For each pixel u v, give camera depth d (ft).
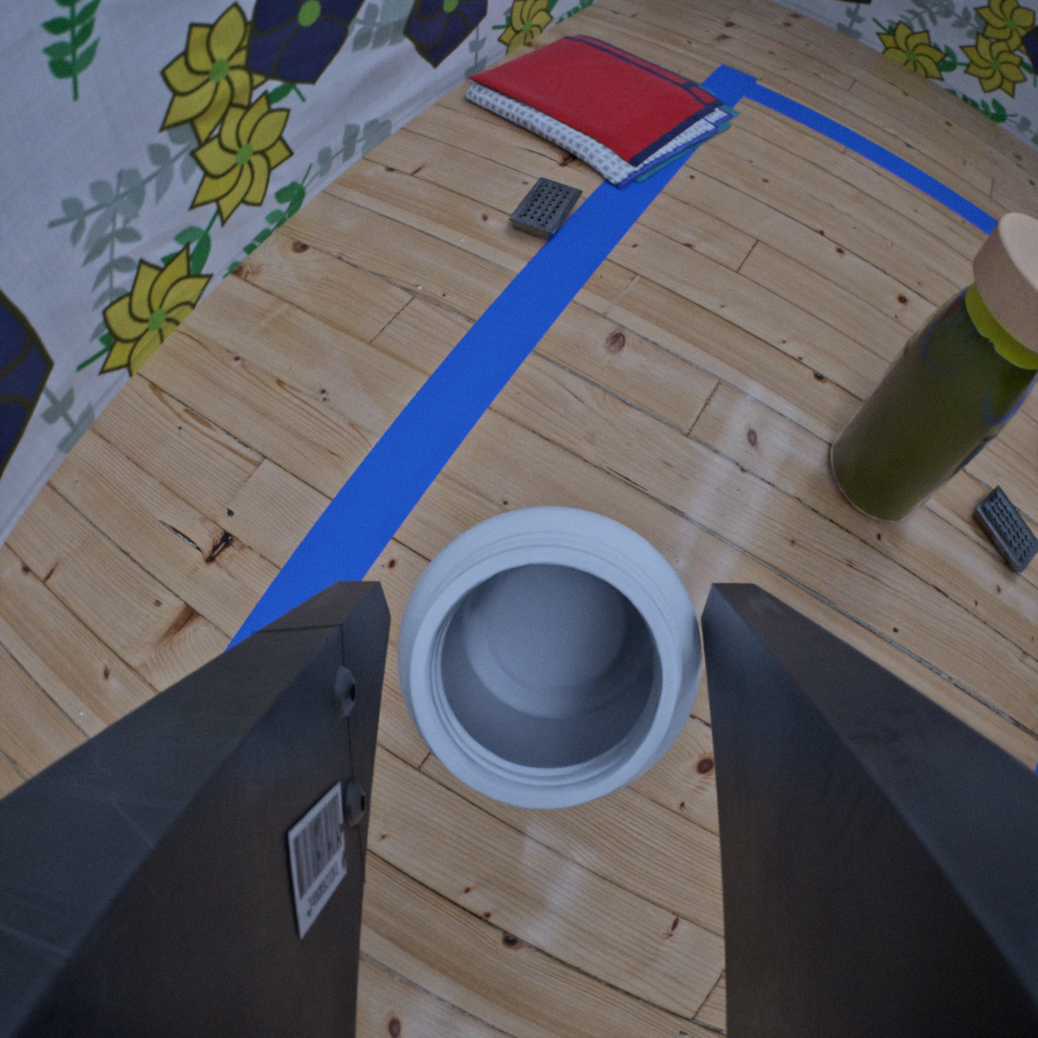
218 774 0.164
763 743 0.256
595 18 1.976
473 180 1.570
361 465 1.265
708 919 1.014
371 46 1.325
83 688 1.067
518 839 1.049
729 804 0.299
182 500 1.214
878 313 1.519
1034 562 1.304
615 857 1.047
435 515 1.240
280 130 1.272
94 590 1.135
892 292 1.554
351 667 0.300
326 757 0.259
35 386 1.058
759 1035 0.211
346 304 1.400
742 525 1.277
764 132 1.765
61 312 1.029
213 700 0.207
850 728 0.189
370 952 0.959
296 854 0.213
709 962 0.985
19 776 0.988
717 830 1.071
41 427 1.123
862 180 1.731
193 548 1.182
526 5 1.716
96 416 1.262
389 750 1.086
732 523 1.276
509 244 1.491
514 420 1.321
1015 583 1.280
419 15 1.378
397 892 1.001
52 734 1.028
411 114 1.642
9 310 0.908
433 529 1.230
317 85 1.272
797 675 0.231
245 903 0.170
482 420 1.317
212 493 1.224
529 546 0.321
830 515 1.300
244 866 0.173
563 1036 0.925
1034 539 1.282
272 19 1.024
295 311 1.387
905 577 1.264
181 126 1.026
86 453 1.235
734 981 0.255
